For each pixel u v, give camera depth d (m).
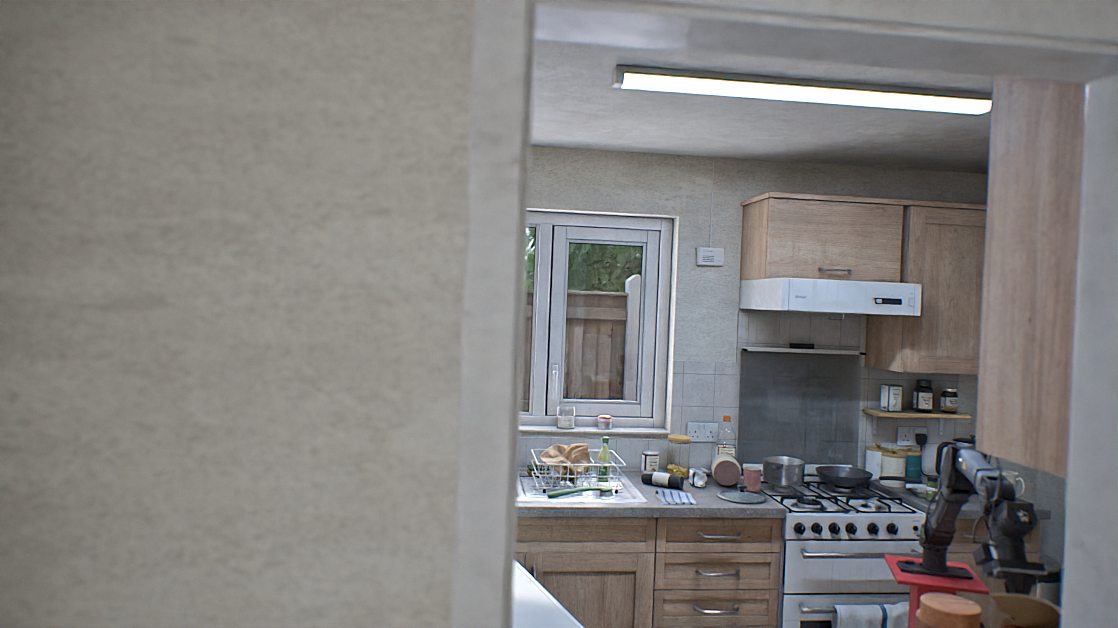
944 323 3.328
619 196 3.465
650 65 2.202
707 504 2.944
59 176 0.836
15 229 0.832
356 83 0.871
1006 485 1.718
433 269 0.886
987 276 1.432
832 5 0.920
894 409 3.528
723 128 2.945
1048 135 1.292
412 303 0.884
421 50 0.879
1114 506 1.038
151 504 0.854
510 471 0.900
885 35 0.950
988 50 0.989
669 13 0.911
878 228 3.274
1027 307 1.325
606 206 3.459
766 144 3.202
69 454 0.843
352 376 0.877
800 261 3.236
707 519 2.942
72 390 0.842
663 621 2.929
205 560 0.862
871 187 3.607
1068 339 1.233
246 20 0.856
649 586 2.920
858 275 3.268
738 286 3.540
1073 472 1.110
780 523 2.977
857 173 3.597
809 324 3.576
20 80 0.829
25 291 0.834
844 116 2.692
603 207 3.458
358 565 0.882
